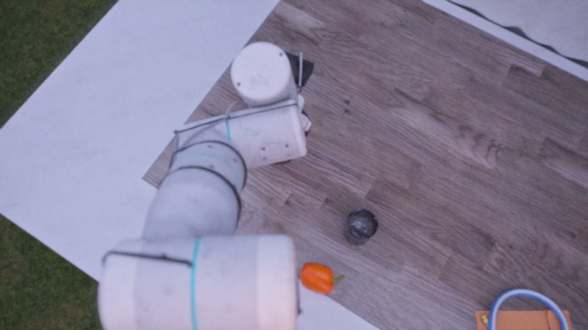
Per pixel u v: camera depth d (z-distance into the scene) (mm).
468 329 1204
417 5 1551
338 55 1482
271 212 1306
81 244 1272
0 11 2551
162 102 1421
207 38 1501
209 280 430
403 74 1460
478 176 1347
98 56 1475
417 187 1334
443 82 1452
